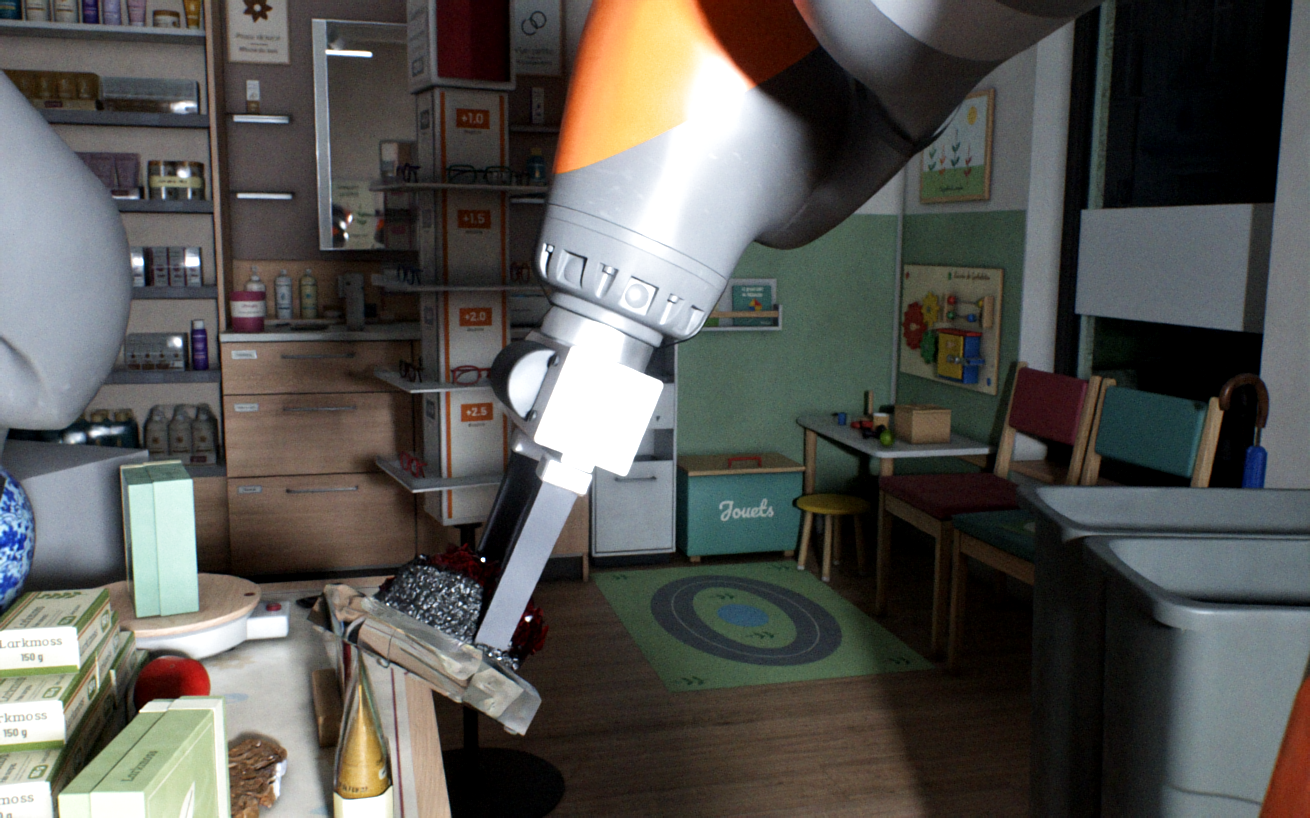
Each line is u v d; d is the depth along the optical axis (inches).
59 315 16.22
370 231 164.22
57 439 145.31
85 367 17.61
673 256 21.78
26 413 17.63
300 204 161.75
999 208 157.58
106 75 153.09
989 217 160.10
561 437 21.17
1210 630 42.17
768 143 21.64
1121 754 49.07
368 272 165.85
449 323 90.88
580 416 21.21
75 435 145.38
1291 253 108.31
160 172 148.29
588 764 105.71
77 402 18.17
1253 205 120.74
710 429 182.88
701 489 169.91
